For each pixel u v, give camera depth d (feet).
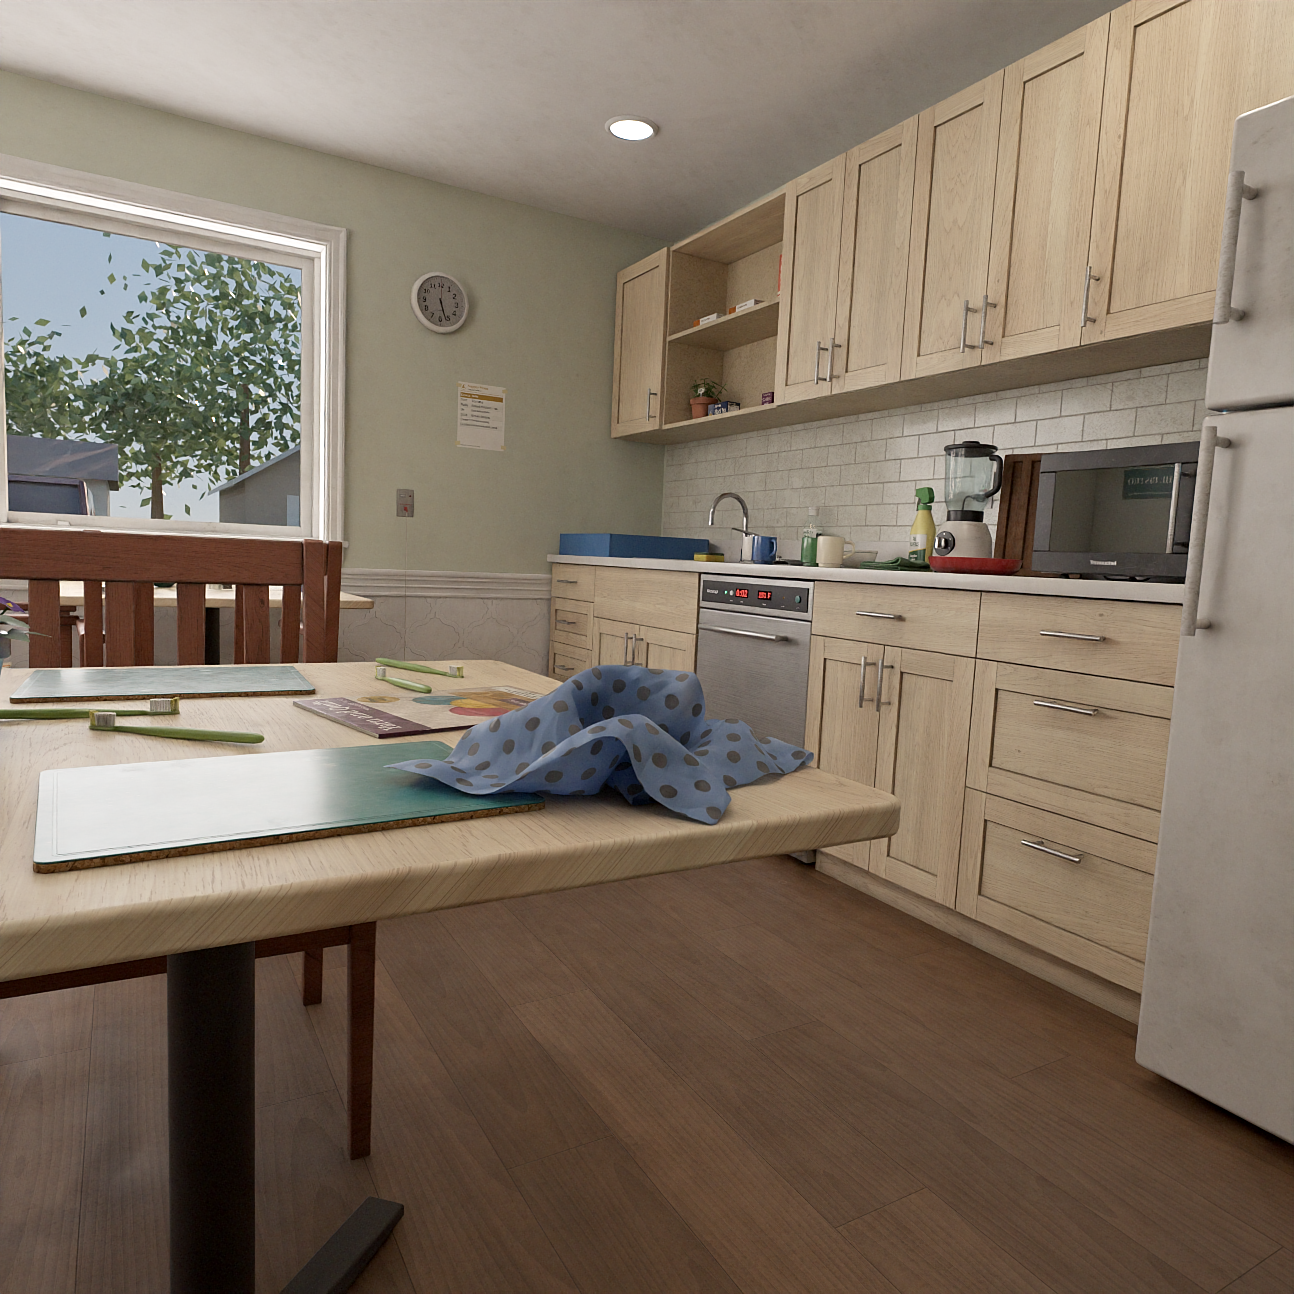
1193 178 6.372
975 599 6.898
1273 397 4.660
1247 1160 4.708
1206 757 4.968
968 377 8.444
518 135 10.856
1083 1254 4.002
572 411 13.727
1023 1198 4.344
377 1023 5.665
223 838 1.655
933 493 9.367
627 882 8.320
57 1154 4.342
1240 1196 4.428
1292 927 4.612
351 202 11.814
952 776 7.114
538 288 13.237
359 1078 4.363
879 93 9.519
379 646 12.635
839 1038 5.739
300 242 11.614
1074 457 6.683
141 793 1.917
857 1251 3.959
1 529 4.885
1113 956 5.970
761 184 11.941
